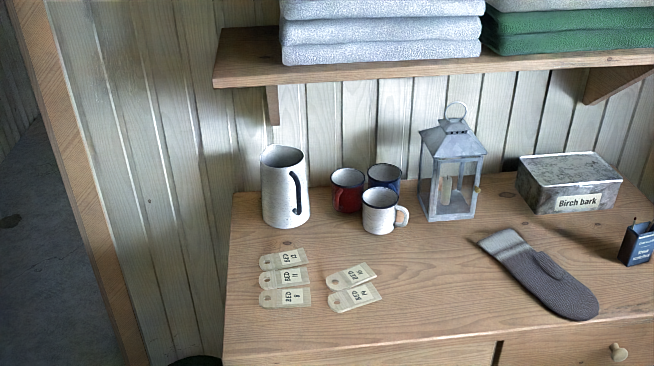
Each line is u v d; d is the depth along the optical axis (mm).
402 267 1126
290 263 1133
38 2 1080
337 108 1295
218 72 936
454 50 947
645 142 1438
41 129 3518
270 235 1224
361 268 1116
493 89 1305
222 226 1436
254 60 982
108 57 1170
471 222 1250
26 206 2774
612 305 1021
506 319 999
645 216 1254
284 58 931
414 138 1355
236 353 946
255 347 956
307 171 1381
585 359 1069
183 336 1641
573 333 1021
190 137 1287
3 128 3217
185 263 1499
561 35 966
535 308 1020
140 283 1511
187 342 1656
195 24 1146
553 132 1389
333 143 1337
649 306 1016
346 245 1189
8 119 3283
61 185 2937
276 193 1195
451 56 955
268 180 1187
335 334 978
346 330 985
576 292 1035
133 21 1131
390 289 1072
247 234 1229
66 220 2665
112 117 1238
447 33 930
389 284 1084
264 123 1291
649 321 1009
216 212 1410
